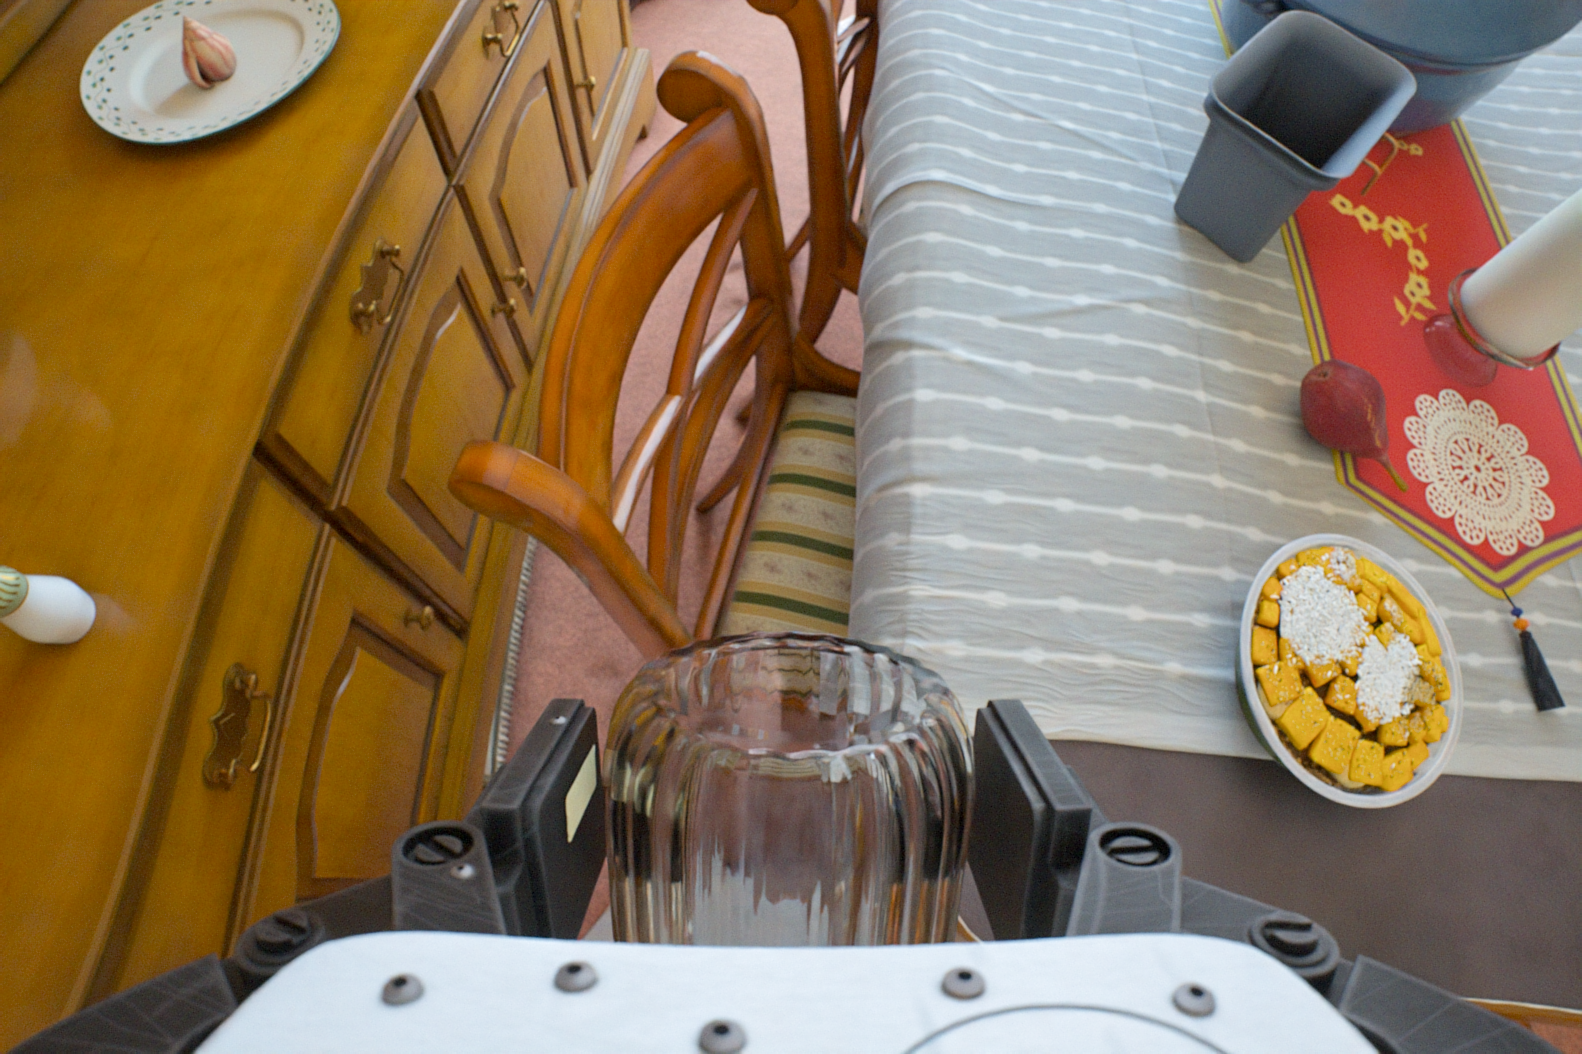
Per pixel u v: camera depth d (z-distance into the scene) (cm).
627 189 57.1
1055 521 54.9
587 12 120.3
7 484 51.6
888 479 57.1
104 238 61.2
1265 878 46.2
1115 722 49.8
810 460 89.4
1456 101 67.1
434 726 98.5
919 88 70.3
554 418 49.4
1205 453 57.5
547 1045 5.3
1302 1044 5.2
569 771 11.9
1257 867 46.5
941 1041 5.5
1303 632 46.9
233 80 68.6
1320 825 47.5
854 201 108.2
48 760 44.3
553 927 10.5
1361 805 43.4
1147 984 6.1
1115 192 67.4
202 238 61.2
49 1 71.6
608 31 134.1
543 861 10.3
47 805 43.3
